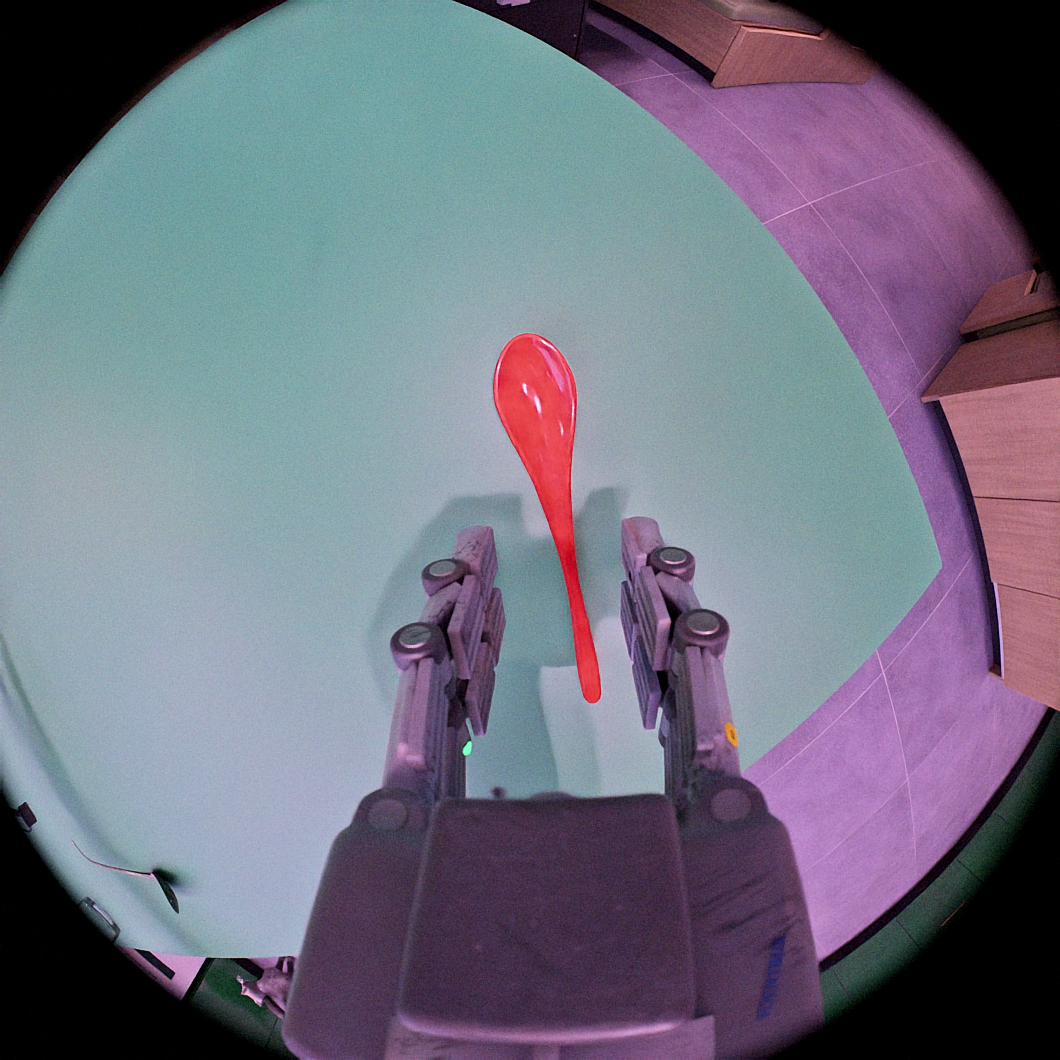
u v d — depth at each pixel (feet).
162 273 0.672
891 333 3.002
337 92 0.647
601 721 0.755
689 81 2.772
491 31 0.638
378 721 0.747
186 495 0.710
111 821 0.766
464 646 0.416
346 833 0.220
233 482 0.712
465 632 0.414
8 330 0.640
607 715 0.754
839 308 2.981
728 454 0.727
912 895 3.514
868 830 3.396
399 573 0.729
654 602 0.413
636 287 0.704
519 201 0.687
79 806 0.764
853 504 0.739
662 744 0.434
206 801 0.758
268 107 0.641
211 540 0.718
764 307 0.709
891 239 2.926
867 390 0.724
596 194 0.688
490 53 0.648
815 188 2.885
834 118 2.788
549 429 0.707
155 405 0.695
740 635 0.750
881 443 0.732
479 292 0.700
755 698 0.760
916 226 2.908
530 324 0.706
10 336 0.644
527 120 0.671
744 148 2.851
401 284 0.695
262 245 0.679
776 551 0.741
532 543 0.730
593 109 0.670
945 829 3.538
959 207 2.864
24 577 0.707
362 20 0.613
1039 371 1.465
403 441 0.715
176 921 0.804
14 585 0.707
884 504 0.741
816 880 3.427
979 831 3.224
